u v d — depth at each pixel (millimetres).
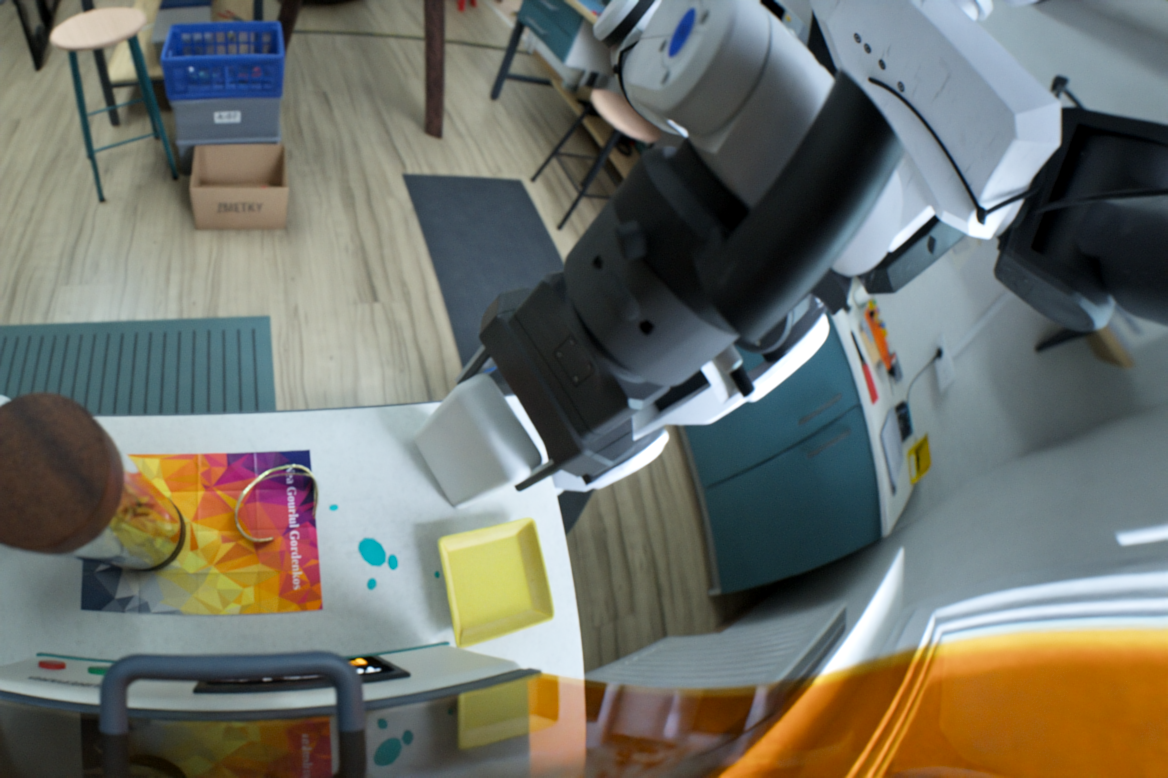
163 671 145
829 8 98
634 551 1037
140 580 313
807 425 654
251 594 309
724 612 865
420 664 216
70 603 302
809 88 67
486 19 2867
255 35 1686
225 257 1601
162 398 1324
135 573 316
